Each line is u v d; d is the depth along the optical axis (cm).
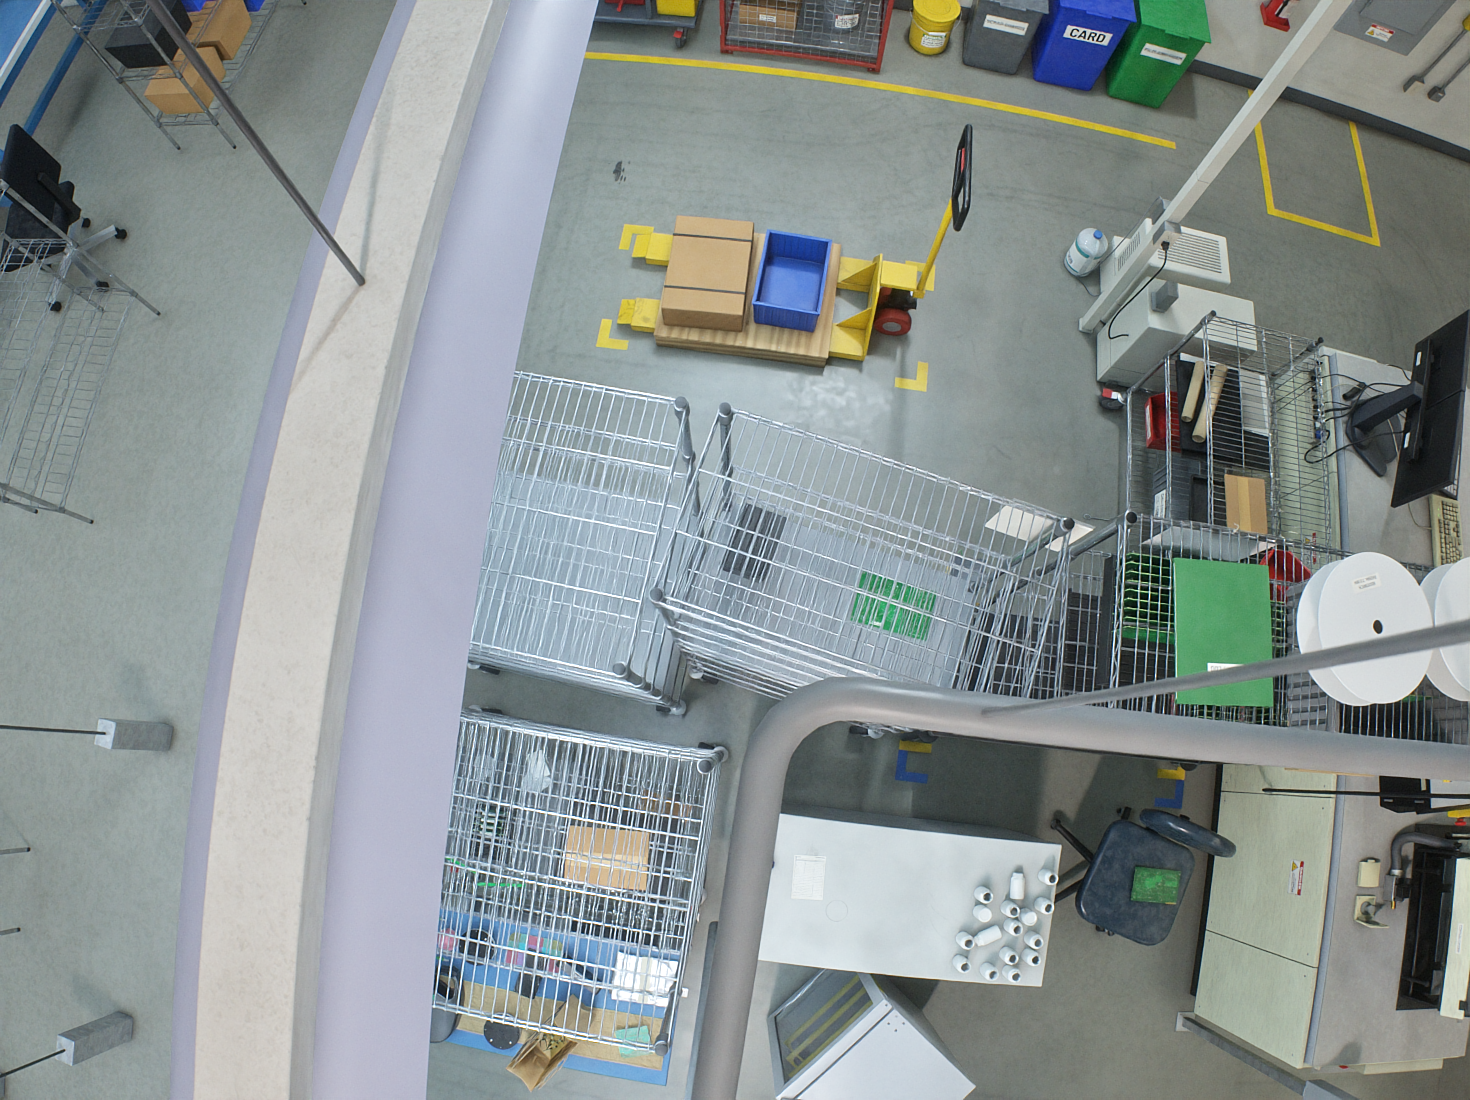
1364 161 426.0
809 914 267.3
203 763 82.9
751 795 57.6
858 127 422.1
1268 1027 258.7
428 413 88.9
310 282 94.1
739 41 436.5
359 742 80.8
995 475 378.4
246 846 72.9
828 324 382.7
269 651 77.2
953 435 382.6
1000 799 346.4
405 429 88.1
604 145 419.4
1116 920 290.3
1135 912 290.8
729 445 199.2
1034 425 383.9
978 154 418.9
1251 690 161.8
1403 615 157.8
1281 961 262.5
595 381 388.5
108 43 339.1
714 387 387.7
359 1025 74.7
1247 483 277.3
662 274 401.2
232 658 83.0
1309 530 296.5
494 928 254.7
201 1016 68.9
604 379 388.8
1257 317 398.8
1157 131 425.5
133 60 350.7
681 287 367.9
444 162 90.8
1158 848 296.2
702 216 408.8
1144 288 337.5
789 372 389.4
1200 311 332.7
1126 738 58.2
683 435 195.9
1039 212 410.8
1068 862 339.9
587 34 107.3
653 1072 244.4
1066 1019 324.3
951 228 407.8
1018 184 414.7
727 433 190.8
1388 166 426.0
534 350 392.3
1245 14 385.6
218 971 70.0
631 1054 244.1
